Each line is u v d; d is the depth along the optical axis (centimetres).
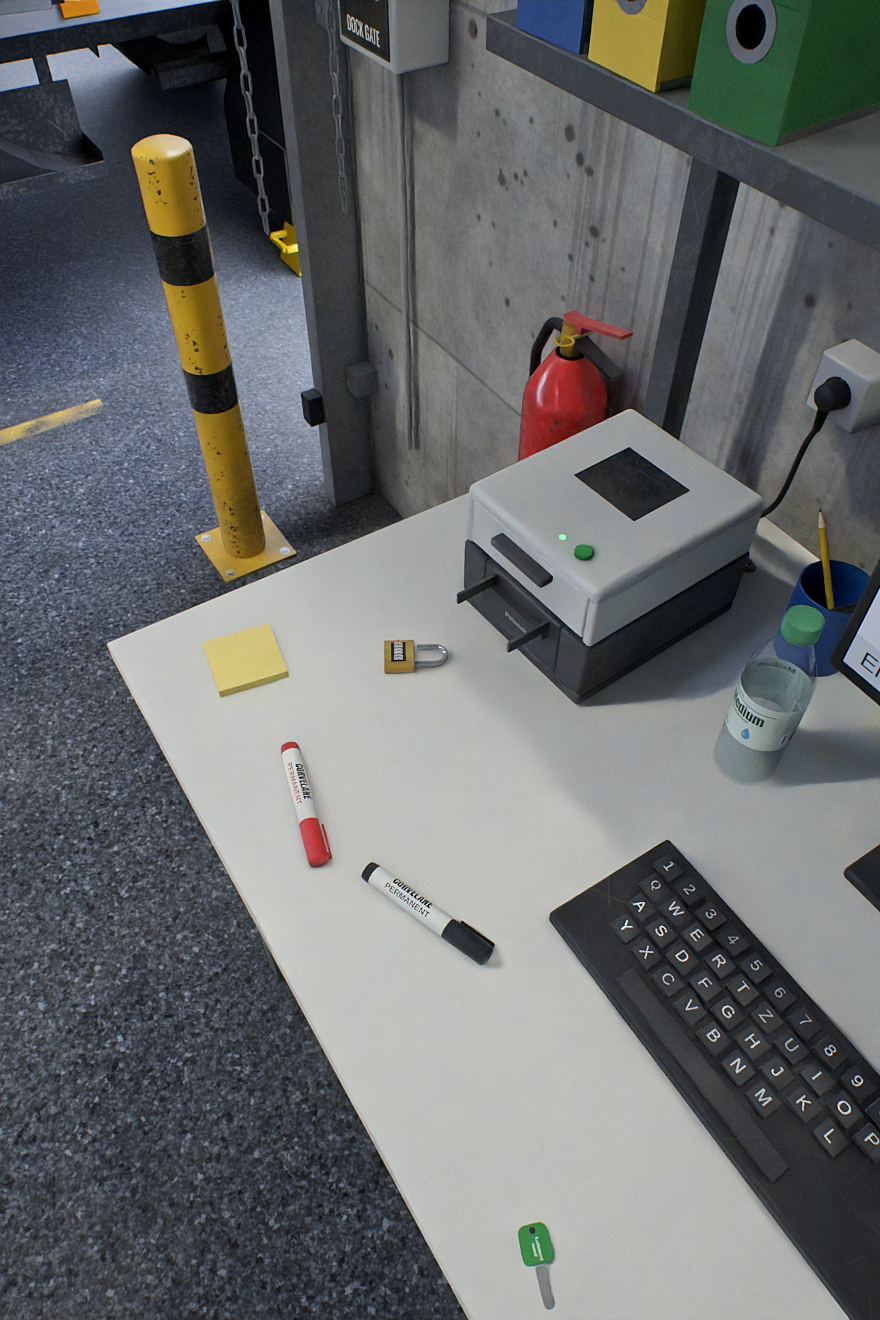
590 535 92.0
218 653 103.3
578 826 90.6
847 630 85.4
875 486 116.8
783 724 85.3
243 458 221.7
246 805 92.0
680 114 61.7
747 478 135.4
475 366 187.6
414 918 84.4
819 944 83.0
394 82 170.6
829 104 57.9
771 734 86.5
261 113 309.6
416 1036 77.7
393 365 219.2
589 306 149.7
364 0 148.8
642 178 128.8
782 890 86.3
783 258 114.5
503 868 87.7
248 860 88.1
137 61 437.7
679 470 98.6
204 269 185.8
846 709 99.9
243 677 101.1
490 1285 66.6
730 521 94.0
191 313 190.8
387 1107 74.2
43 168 269.5
